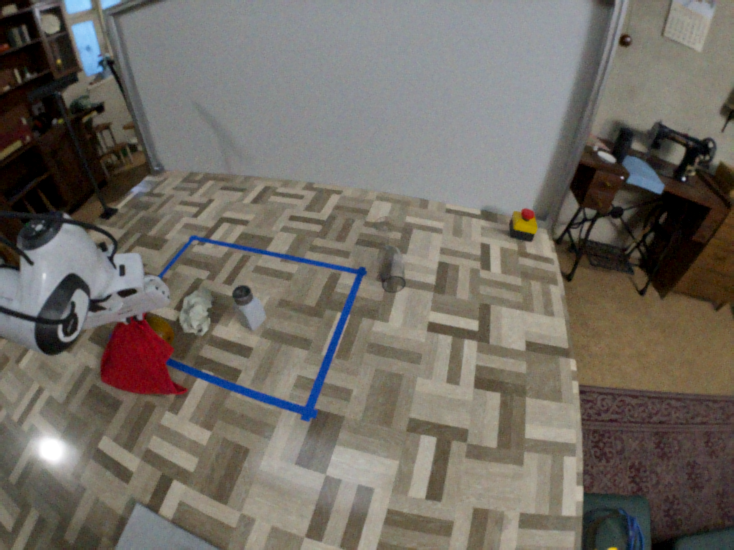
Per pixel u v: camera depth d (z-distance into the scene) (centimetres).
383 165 96.8
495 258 83.2
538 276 78.8
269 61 79.9
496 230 91.4
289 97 87.3
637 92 120.8
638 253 188.1
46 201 200.5
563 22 53.5
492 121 77.5
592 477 98.7
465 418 54.4
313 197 101.7
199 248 85.3
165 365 56.1
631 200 165.0
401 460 49.5
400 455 50.1
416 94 78.3
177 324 67.6
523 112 73.0
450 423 53.9
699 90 104.0
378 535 41.0
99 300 38.7
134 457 46.4
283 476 47.2
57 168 197.5
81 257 32.9
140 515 38.3
